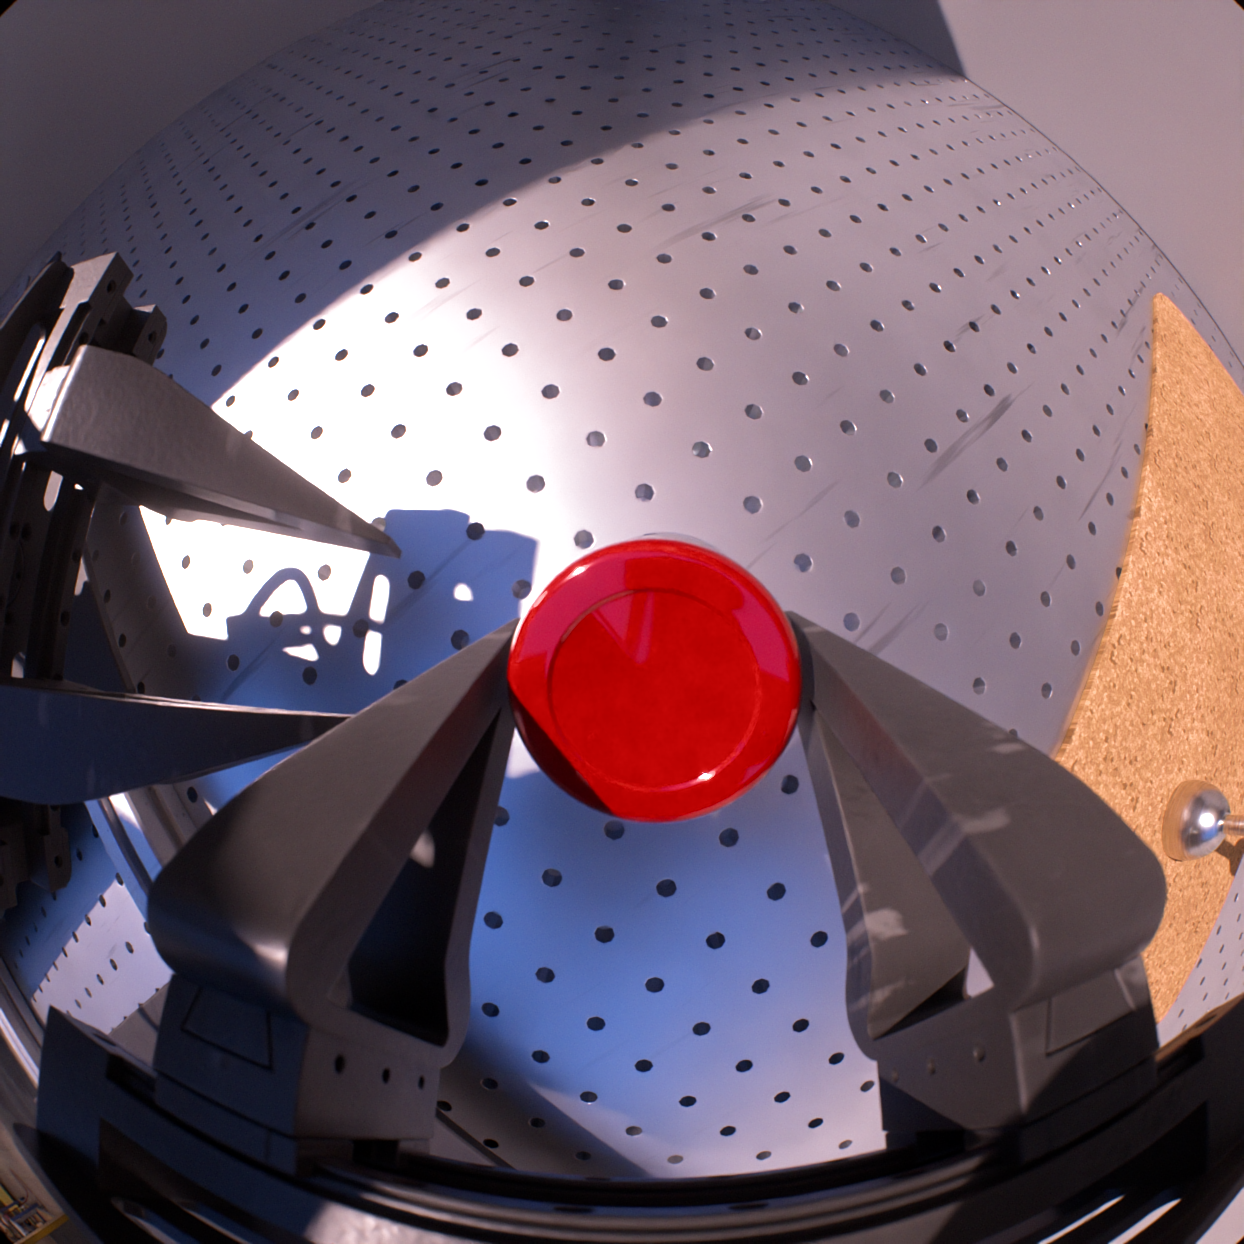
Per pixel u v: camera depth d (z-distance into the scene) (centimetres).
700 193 20.5
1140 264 22.0
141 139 23.1
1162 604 17.7
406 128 21.6
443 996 6.7
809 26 25.1
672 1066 15.4
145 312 9.2
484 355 19.0
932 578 18.0
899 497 18.4
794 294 19.7
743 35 24.1
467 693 7.8
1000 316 20.0
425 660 17.4
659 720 8.6
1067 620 17.9
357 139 21.6
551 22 24.2
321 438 18.5
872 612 17.8
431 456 18.4
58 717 5.6
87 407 6.0
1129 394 19.8
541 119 21.5
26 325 6.0
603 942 16.2
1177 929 15.3
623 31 23.8
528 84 22.3
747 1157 14.6
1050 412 19.4
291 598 17.6
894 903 6.9
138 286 20.2
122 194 22.5
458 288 19.5
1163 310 20.9
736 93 22.3
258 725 7.6
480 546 17.9
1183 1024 14.4
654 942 16.2
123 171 23.3
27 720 5.3
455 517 18.1
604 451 18.5
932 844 5.1
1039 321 20.1
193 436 7.2
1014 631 17.8
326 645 17.4
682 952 16.1
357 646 17.4
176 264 20.3
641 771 8.8
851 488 18.4
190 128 23.6
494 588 17.7
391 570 17.8
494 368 18.9
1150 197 19.8
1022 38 16.6
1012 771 5.2
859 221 20.8
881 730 6.4
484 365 18.9
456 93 22.2
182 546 17.9
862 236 20.4
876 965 6.4
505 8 25.0
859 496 18.4
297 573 17.7
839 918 16.3
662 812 8.8
